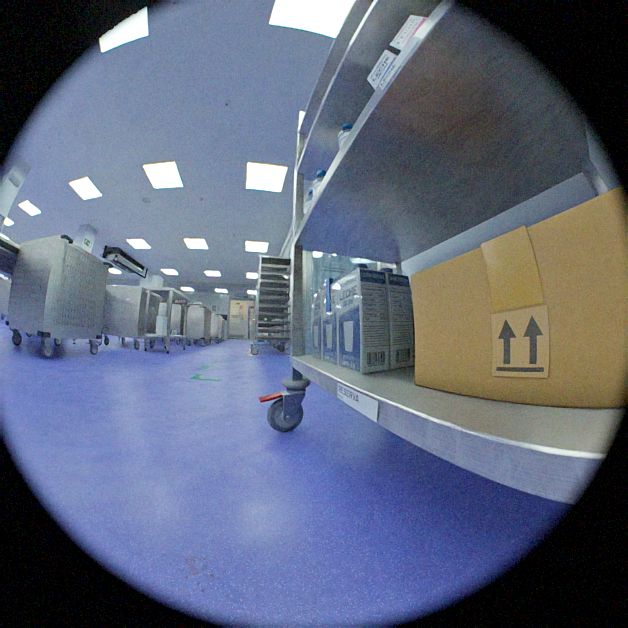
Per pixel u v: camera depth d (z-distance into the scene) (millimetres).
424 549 85
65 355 740
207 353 2680
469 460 69
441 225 462
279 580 65
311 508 218
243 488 260
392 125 200
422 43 58
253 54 738
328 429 564
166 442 356
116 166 1531
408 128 199
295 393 558
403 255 704
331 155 614
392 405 156
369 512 195
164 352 2202
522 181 201
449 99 124
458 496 165
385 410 164
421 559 69
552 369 58
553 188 180
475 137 168
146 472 213
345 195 391
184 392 813
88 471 116
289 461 378
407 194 362
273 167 2367
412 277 221
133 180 1953
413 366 328
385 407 165
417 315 210
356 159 284
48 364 438
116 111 750
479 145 179
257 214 3567
